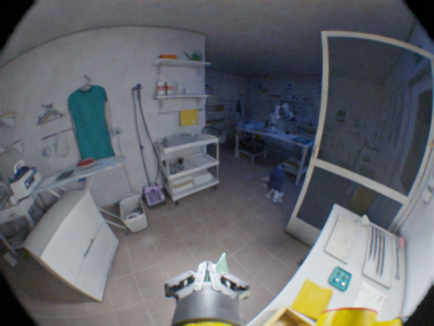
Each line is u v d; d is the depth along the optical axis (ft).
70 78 2.735
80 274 1.599
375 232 1.456
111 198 5.468
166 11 3.014
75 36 1.988
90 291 1.595
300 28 3.697
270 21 3.748
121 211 4.574
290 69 10.723
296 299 0.991
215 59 9.920
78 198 2.549
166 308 2.216
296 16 2.926
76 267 1.588
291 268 3.292
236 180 8.407
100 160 3.912
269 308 0.968
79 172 3.036
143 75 4.686
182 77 5.767
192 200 6.654
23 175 1.434
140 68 4.478
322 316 0.206
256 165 10.346
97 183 4.847
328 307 0.740
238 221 5.422
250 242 4.444
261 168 9.881
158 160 6.012
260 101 16.940
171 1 2.476
